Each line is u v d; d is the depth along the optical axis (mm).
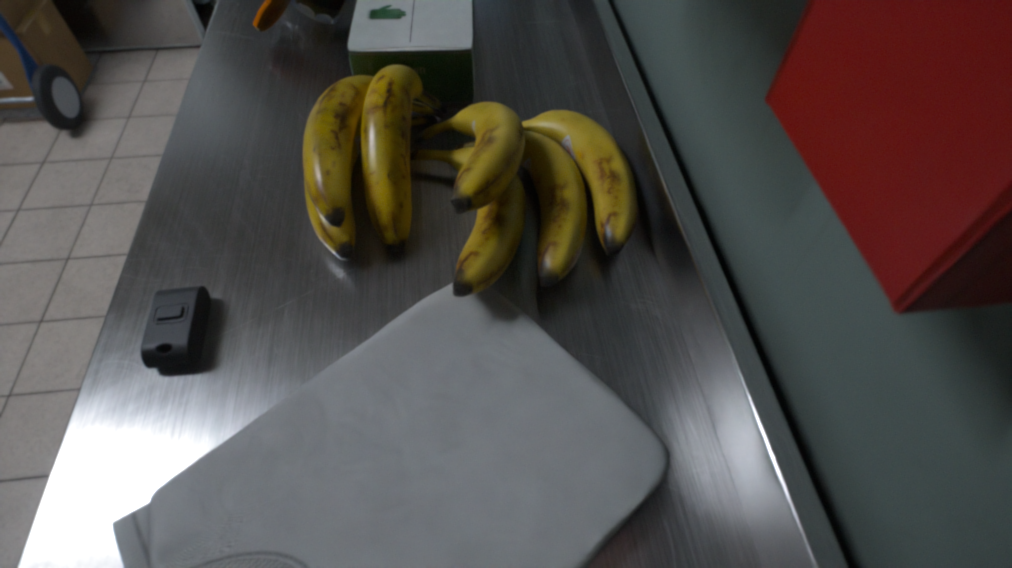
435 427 374
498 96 598
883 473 276
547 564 320
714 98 417
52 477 362
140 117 1899
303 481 352
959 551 236
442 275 459
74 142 1823
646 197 481
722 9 395
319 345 420
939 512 244
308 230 486
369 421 374
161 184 517
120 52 2119
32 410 1289
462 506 344
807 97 214
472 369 396
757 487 332
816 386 324
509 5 706
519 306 442
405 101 480
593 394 383
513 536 331
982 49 143
